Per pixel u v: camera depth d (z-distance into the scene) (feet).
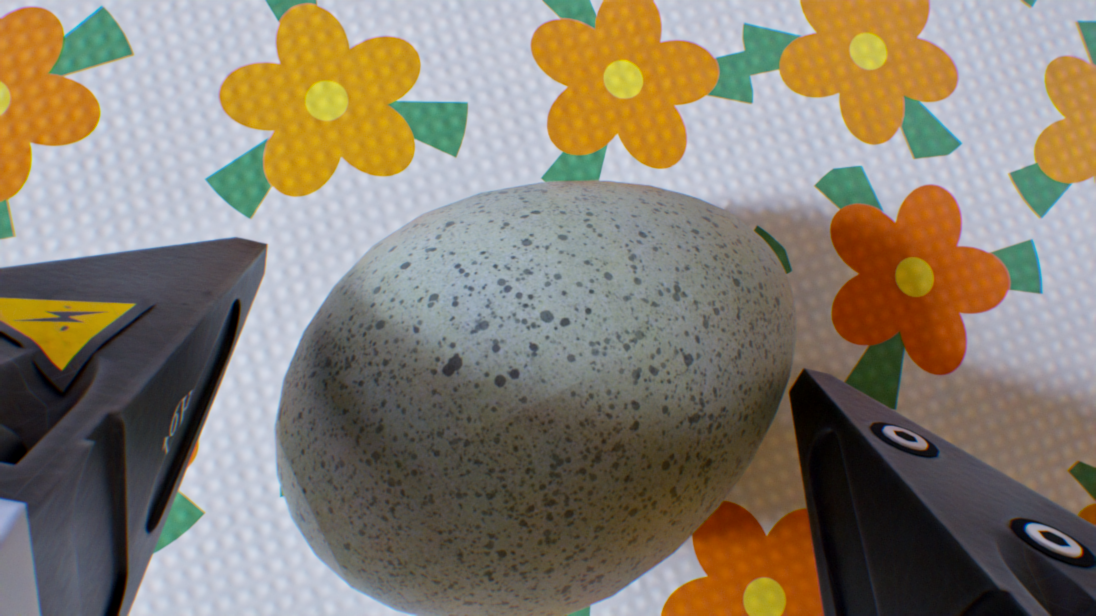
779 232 0.554
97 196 0.512
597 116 0.552
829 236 0.557
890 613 0.310
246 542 0.492
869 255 0.558
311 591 0.492
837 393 0.395
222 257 0.350
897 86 0.578
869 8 0.584
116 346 0.257
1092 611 0.270
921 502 0.307
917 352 0.552
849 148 0.568
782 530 0.526
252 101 0.530
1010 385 0.555
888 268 0.558
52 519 0.193
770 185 0.558
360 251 0.524
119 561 0.267
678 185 0.551
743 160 0.559
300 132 0.531
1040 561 0.289
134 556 0.274
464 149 0.540
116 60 0.525
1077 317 0.567
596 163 0.548
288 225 0.521
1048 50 0.594
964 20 0.591
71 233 0.507
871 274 0.556
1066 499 0.548
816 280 0.552
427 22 0.550
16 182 0.508
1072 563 0.290
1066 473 0.550
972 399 0.551
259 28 0.538
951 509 0.307
